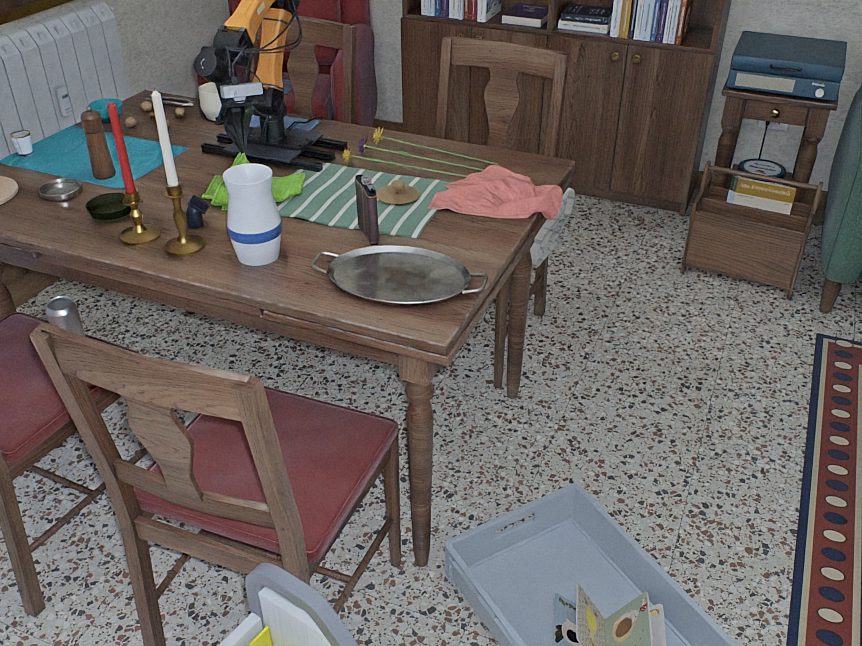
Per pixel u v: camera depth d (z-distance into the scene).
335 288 1.729
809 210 3.113
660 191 3.566
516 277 2.361
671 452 2.430
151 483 1.527
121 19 3.411
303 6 3.729
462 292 1.691
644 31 3.293
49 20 3.019
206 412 1.291
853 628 1.947
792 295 3.105
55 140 2.352
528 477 2.349
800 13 3.301
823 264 2.909
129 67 3.512
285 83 3.695
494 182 2.085
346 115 2.851
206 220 1.969
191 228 1.938
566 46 3.396
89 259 1.836
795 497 2.287
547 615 1.973
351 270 1.779
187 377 1.258
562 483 2.330
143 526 1.656
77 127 2.428
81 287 3.152
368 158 2.196
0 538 2.172
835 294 2.949
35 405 1.895
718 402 2.611
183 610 1.994
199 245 1.857
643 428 2.514
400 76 4.124
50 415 1.869
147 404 1.331
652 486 2.321
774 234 2.980
